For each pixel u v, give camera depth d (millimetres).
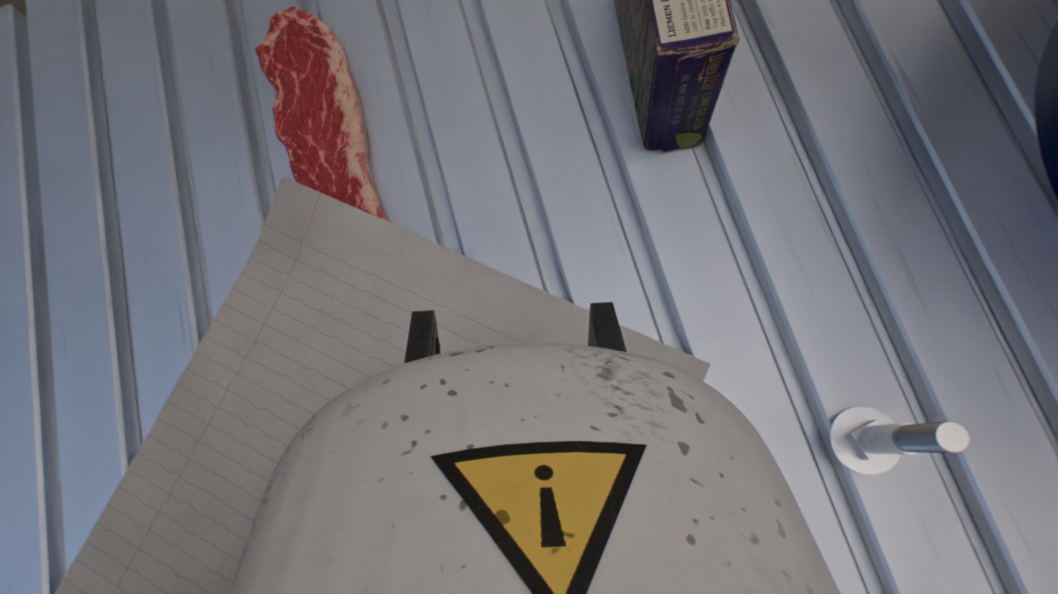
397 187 292
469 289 274
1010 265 246
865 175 262
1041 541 223
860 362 245
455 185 288
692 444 72
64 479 280
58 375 293
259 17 326
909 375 250
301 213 286
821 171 271
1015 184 253
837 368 246
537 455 66
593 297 266
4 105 336
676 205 271
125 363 297
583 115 287
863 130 267
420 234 284
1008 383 236
